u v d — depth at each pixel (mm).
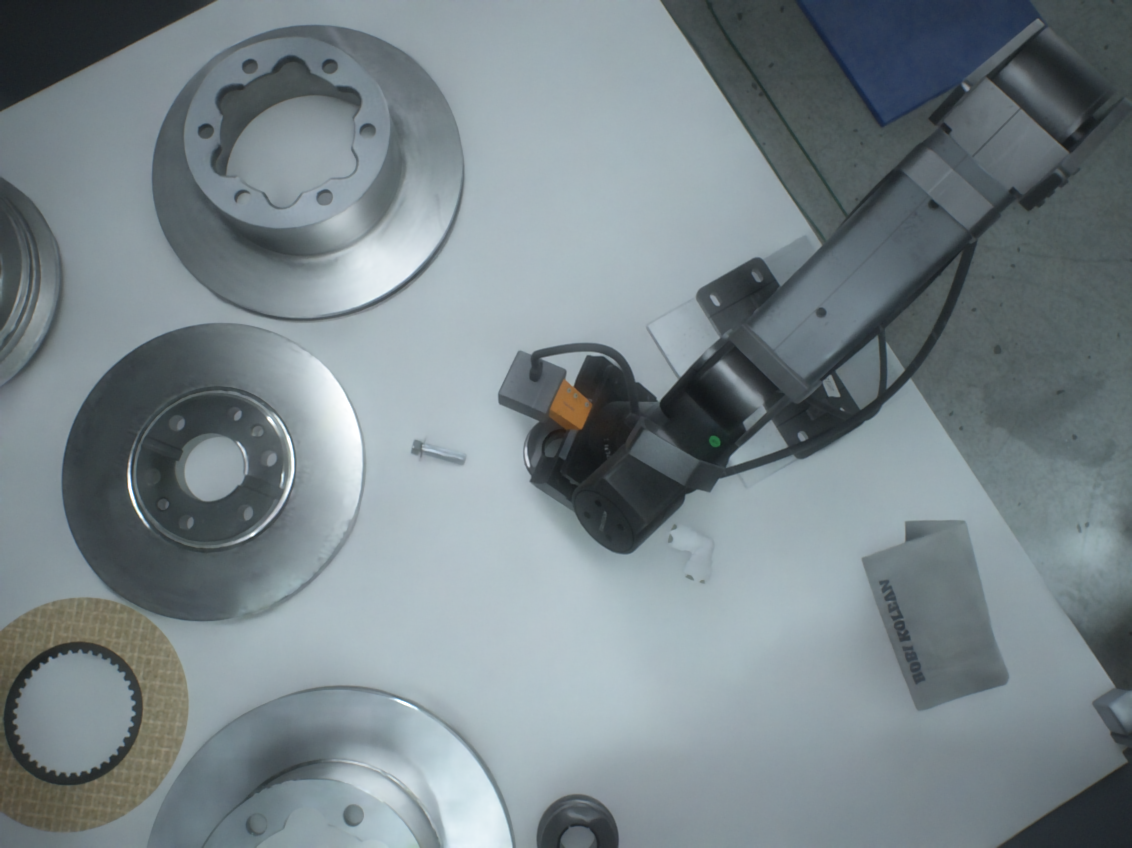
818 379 608
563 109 964
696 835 846
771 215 945
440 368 918
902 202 558
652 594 882
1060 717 865
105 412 893
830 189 1840
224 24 978
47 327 894
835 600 882
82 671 868
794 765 857
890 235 567
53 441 904
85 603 875
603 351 681
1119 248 1833
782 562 888
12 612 877
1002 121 535
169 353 903
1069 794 853
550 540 890
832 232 1836
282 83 933
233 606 863
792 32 1907
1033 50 555
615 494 641
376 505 895
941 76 1871
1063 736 862
